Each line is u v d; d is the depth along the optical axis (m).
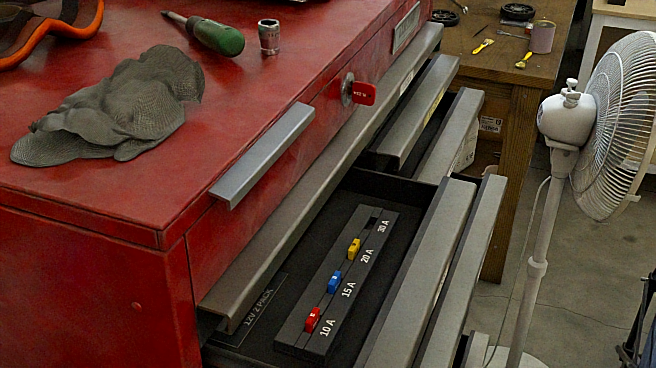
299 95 0.533
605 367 2.233
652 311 2.459
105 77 0.501
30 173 0.424
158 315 0.425
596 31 2.703
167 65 0.497
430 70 0.886
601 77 1.537
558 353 2.283
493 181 0.987
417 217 0.670
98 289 0.436
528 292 1.853
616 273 2.636
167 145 0.456
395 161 0.845
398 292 0.524
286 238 0.511
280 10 0.692
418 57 0.811
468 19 2.486
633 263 2.688
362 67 0.678
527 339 2.335
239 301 0.452
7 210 0.429
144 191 0.409
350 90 0.644
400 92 0.754
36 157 0.438
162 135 0.464
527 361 2.209
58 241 0.425
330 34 0.636
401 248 0.628
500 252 2.490
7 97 0.515
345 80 0.630
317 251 0.623
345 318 0.534
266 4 0.707
